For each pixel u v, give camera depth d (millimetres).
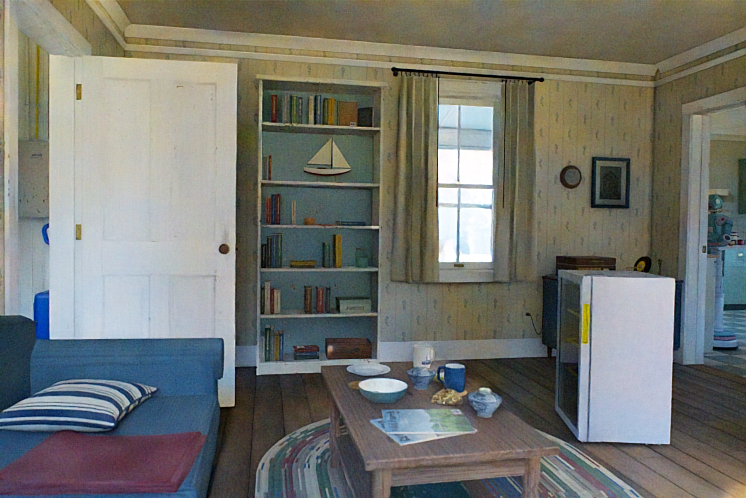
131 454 1456
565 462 2535
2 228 2178
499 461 1599
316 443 2717
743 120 7038
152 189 3142
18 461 1342
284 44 4216
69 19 2890
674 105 4590
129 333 3151
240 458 2548
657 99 4792
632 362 2746
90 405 1648
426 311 4503
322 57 4269
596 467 2481
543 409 3304
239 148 4189
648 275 2880
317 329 4328
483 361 4494
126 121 3115
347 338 4337
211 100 3188
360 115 4196
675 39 4122
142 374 2054
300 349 4088
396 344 4454
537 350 4683
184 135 3166
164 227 3158
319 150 4158
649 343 2737
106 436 1581
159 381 2065
